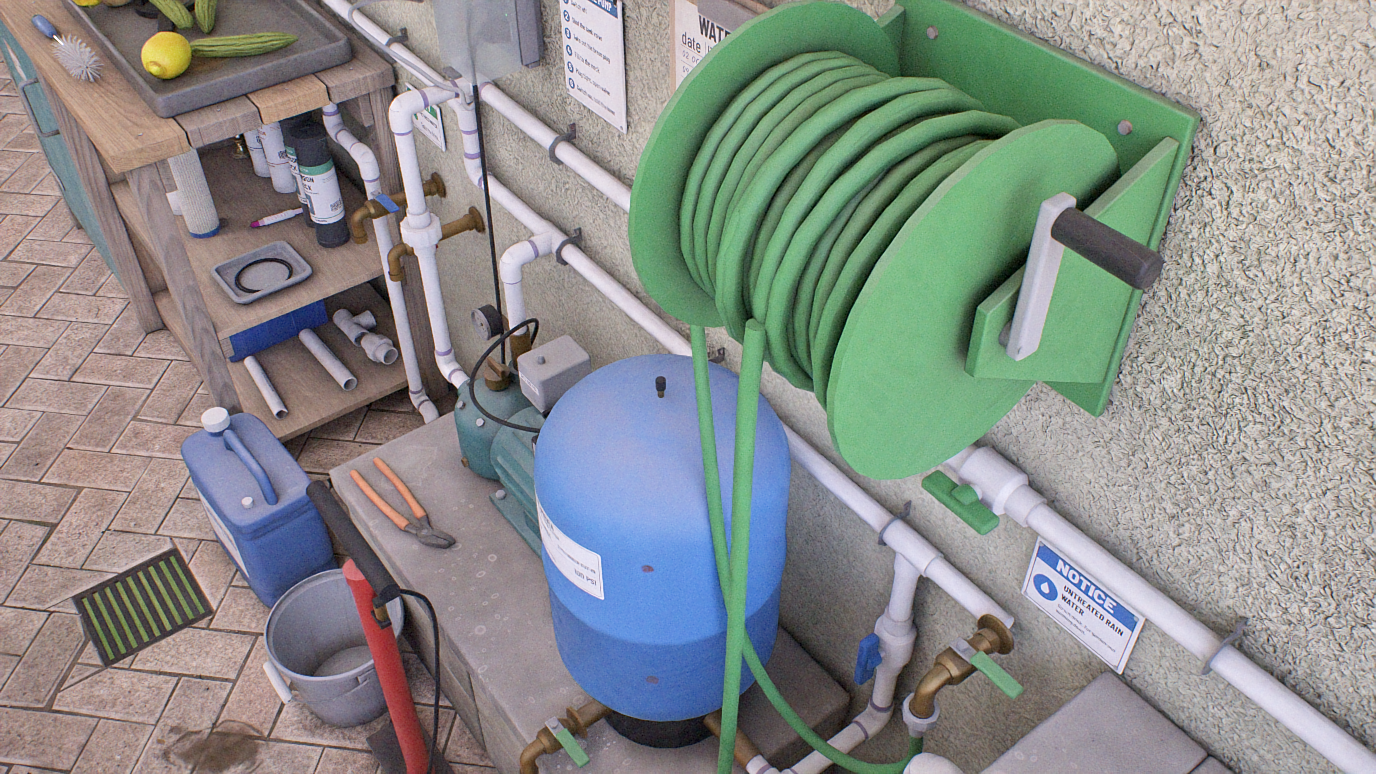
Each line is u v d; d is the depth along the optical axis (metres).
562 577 1.367
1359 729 0.966
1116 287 0.925
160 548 2.301
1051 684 1.282
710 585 1.305
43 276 2.946
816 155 0.849
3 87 3.674
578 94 1.575
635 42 1.423
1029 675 1.307
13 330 2.789
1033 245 0.783
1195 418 0.973
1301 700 0.979
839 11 0.941
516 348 1.855
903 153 0.810
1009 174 0.780
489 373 1.869
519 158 1.835
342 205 2.340
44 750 1.976
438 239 1.878
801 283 0.843
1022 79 0.949
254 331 2.555
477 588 1.803
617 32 1.430
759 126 0.882
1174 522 1.039
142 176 1.923
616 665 1.409
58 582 2.237
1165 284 0.941
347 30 2.181
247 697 2.052
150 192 1.946
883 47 0.999
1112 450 1.066
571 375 1.772
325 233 2.348
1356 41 0.741
